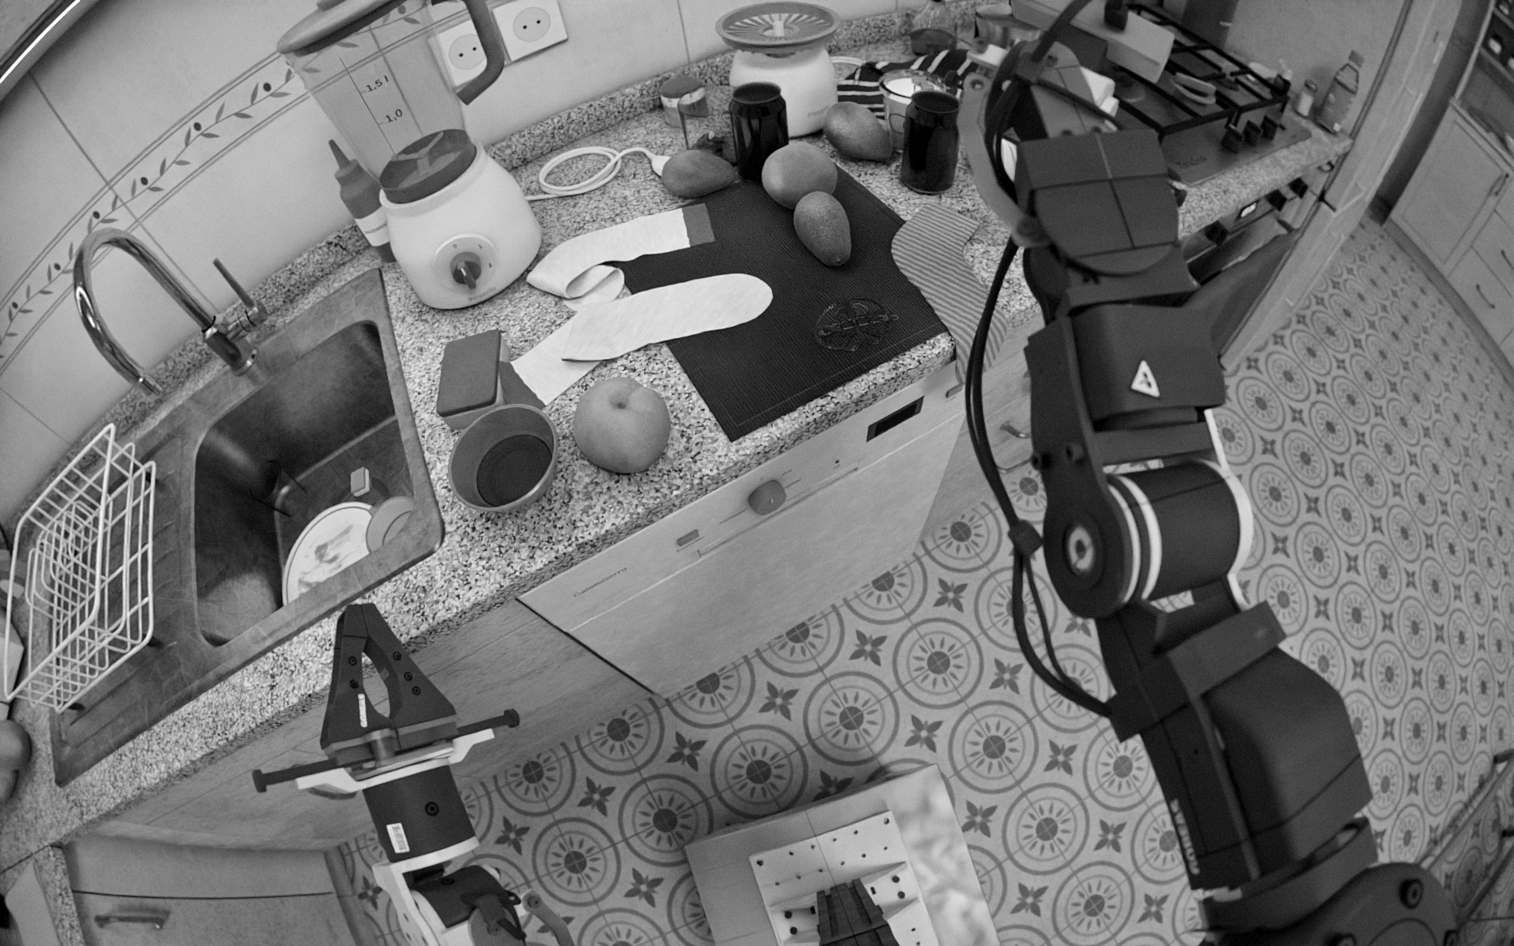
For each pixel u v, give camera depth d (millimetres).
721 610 949
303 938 844
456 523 548
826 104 718
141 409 703
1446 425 1312
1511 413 1253
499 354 599
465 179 564
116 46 342
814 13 676
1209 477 220
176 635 533
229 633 577
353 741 290
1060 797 1123
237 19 429
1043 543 251
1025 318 605
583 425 495
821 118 730
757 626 1123
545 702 924
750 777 1236
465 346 605
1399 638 1073
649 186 739
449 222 579
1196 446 227
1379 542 1209
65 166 394
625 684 1043
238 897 761
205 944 608
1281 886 121
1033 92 222
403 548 540
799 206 612
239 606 619
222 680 497
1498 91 773
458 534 542
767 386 571
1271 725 147
